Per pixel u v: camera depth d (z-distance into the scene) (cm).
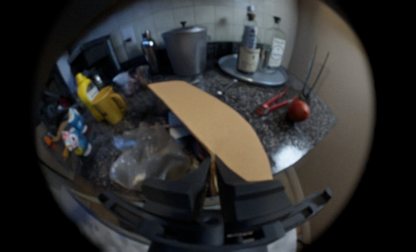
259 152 12.5
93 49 21.4
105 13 21.2
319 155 37.5
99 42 23.9
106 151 17.5
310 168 43.7
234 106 25.9
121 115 25.4
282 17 36.5
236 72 39.6
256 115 23.1
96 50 23.4
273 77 36.2
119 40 36.6
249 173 10.9
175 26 40.4
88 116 28.3
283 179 68.8
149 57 38.8
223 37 48.2
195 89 21.1
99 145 18.5
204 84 34.6
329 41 18.1
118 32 33.2
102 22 24.1
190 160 17.0
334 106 27.1
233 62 48.5
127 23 31.7
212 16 39.0
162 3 29.8
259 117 22.6
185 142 19.7
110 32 31.0
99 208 38.3
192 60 35.4
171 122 23.5
